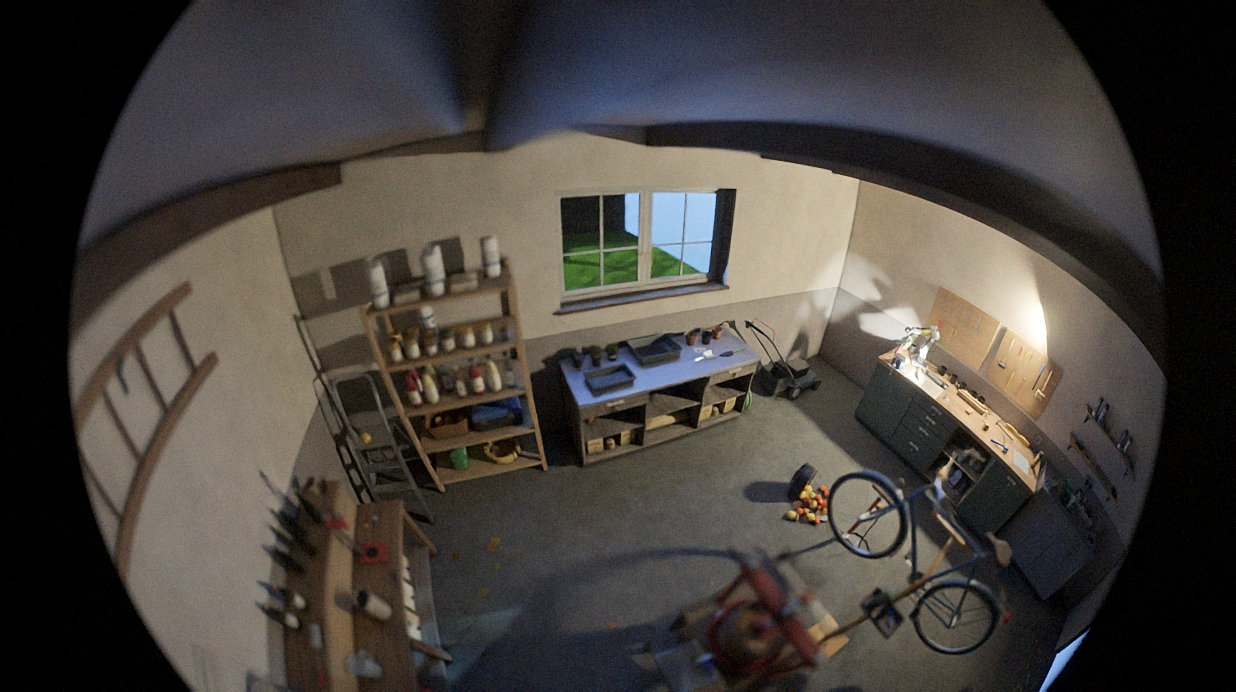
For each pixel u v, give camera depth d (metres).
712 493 2.718
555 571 2.116
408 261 2.062
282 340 1.559
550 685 1.368
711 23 0.073
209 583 0.346
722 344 3.184
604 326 2.948
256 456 1.062
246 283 1.164
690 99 0.226
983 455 1.975
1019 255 1.533
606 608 1.882
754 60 0.105
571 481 2.841
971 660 0.683
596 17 0.082
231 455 0.850
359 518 1.608
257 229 1.243
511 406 2.591
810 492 2.605
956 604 1.243
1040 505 1.054
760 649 0.998
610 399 2.535
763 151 1.309
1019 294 1.621
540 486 2.780
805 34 0.065
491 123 0.811
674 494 2.727
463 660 1.427
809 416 3.479
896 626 0.918
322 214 1.620
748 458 3.032
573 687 1.368
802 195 3.011
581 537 2.376
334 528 1.207
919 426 2.501
